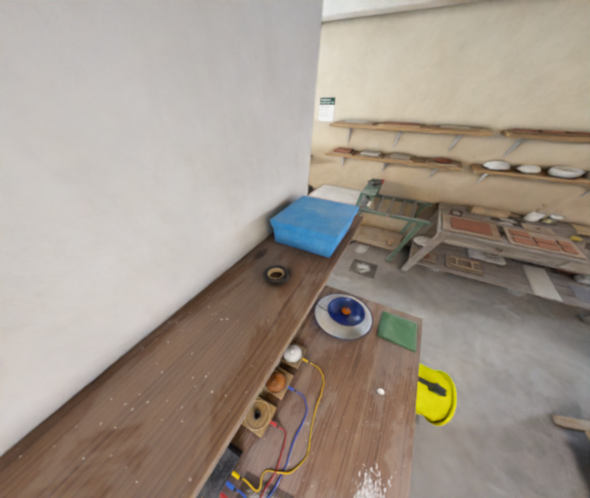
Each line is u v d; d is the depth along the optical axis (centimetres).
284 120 34.5
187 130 21.0
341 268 216.8
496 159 149.6
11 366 17.4
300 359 77.9
